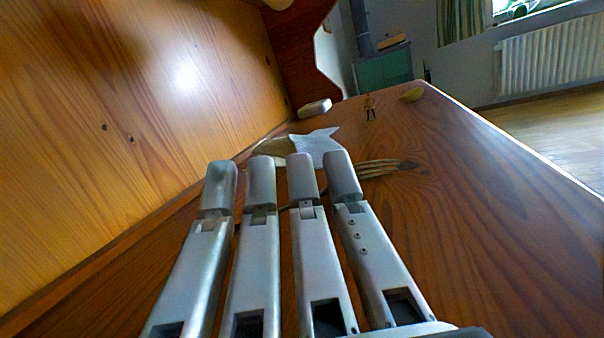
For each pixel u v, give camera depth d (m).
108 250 0.227
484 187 0.156
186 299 0.058
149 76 0.355
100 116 0.287
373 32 2.520
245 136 0.558
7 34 0.226
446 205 0.152
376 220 0.081
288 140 0.388
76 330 0.153
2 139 0.213
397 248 0.132
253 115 0.604
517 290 0.093
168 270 0.183
